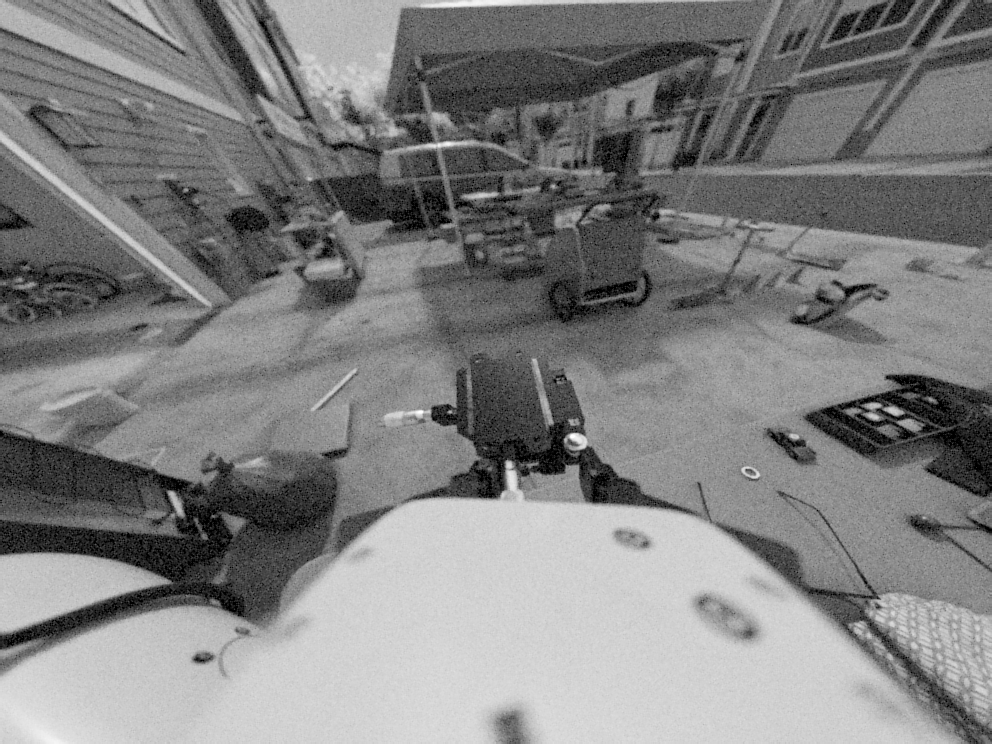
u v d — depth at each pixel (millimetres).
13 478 689
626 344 1860
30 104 2047
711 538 65
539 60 3390
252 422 1575
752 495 399
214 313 3048
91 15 2985
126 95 3011
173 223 2913
